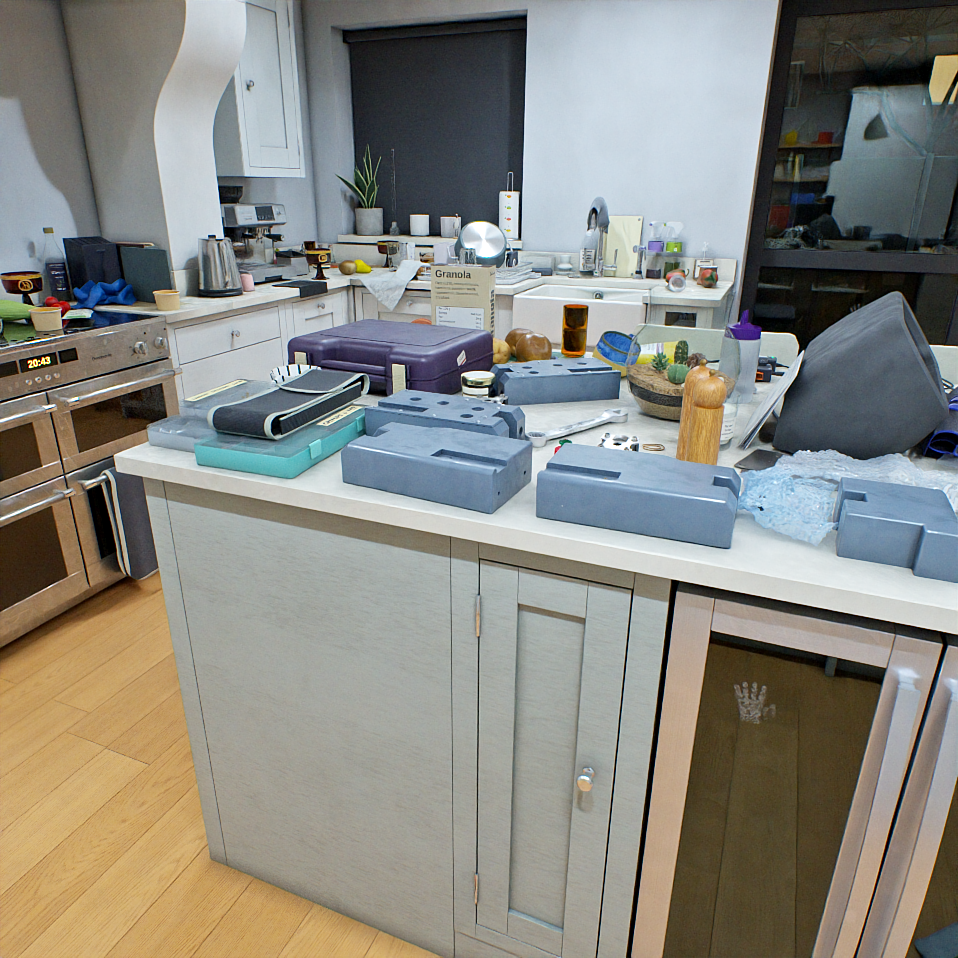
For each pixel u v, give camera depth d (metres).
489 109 3.786
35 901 1.465
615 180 3.527
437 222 4.109
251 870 1.513
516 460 1.031
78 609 2.471
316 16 3.818
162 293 2.621
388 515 1.025
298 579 1.170
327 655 1.204
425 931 1.357
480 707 1.113
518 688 1.081
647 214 3.524
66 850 1.578
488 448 1.046
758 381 1.675
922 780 0.878
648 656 0.967
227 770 1.425
